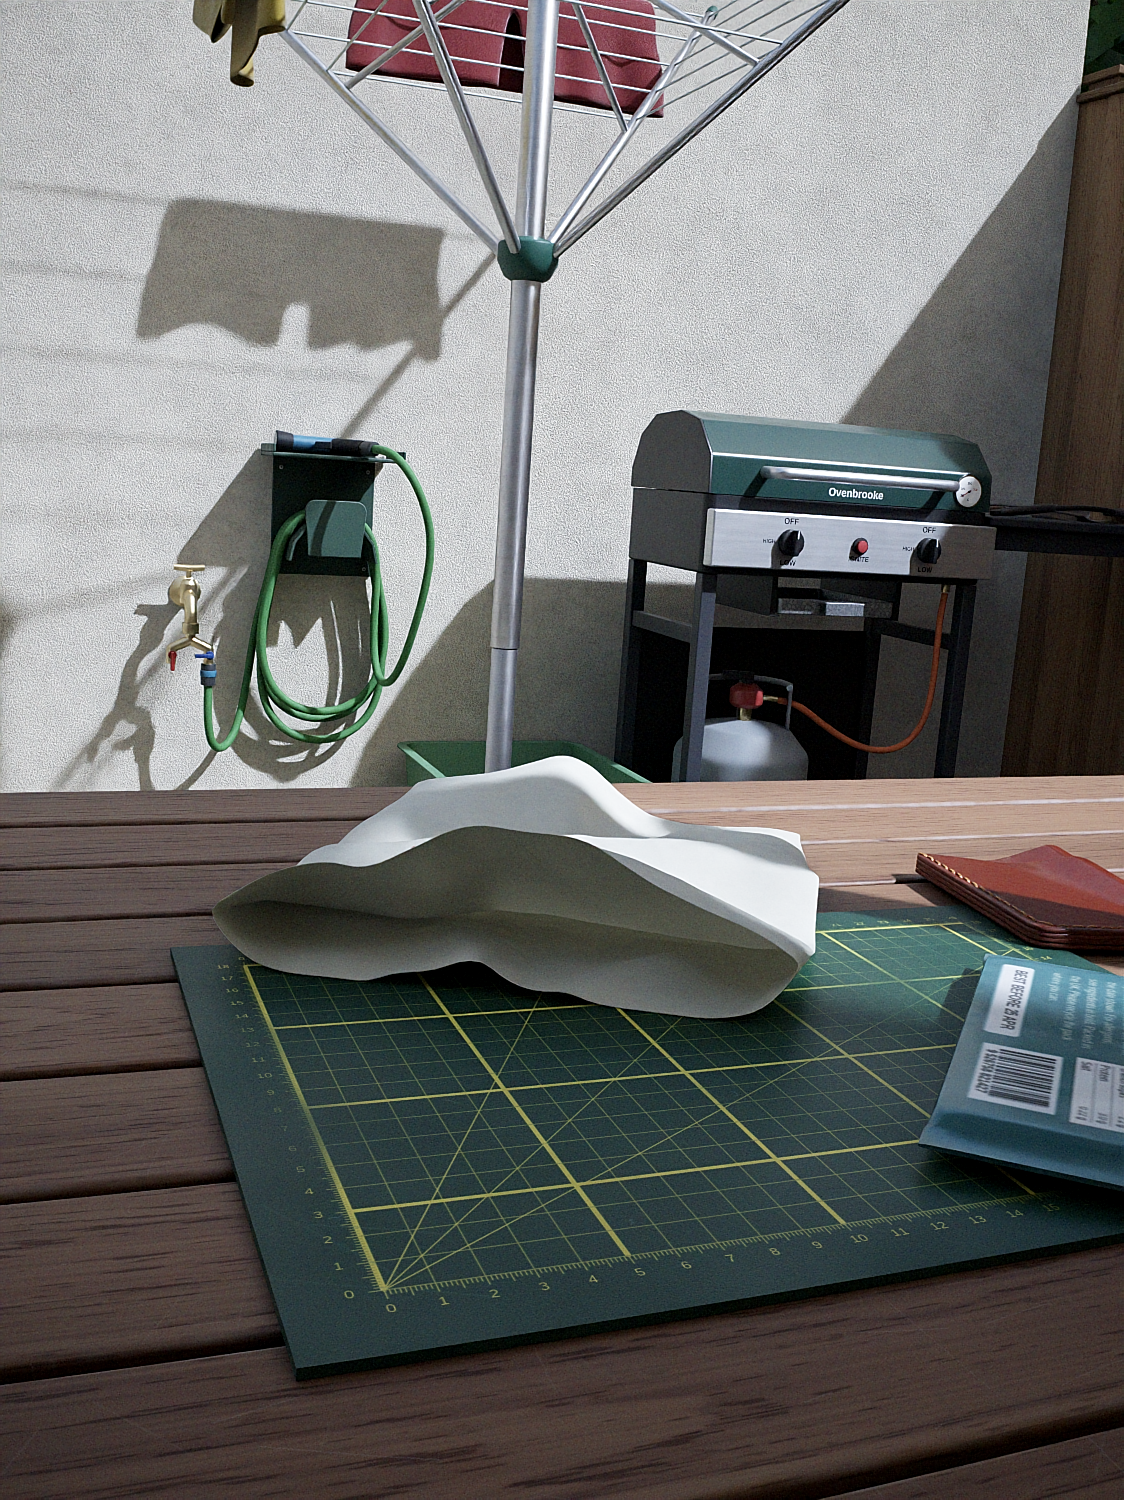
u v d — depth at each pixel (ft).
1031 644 11.117
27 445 8.433
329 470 9.076
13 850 1.777
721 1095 1.188
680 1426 0.776
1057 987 1.406
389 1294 0.868
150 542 8.798
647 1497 0.718
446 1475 0.724
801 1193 1.029
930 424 10.575
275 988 1.358
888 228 10.126
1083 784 2.668
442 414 9.277
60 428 8.478
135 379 8.571
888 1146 1.113
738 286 9.816
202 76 8.347
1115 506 10.243
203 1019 1.271
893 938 1.640
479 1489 0.716
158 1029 1.263
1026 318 10.682
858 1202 1.021
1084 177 10.459
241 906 1.518
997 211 10.409
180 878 1.712
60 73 8.076
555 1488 0.720
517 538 6.984
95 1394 0.766
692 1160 1.070
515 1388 0.799
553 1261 0.918
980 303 10.516
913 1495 0.731
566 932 1.575
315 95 8.593
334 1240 0.925
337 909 1.626
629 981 1.403
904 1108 1.185
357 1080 1.169
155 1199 0.975
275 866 1.789
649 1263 0.924
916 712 11.055
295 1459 0.728
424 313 9.101
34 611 8.640
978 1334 0.880
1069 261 10.625
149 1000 1.328
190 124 8.380
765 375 10.024
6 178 8.093
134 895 1.634
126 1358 0.809
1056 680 10.851
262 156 8.560
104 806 2.017
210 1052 1.202
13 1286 0.860
